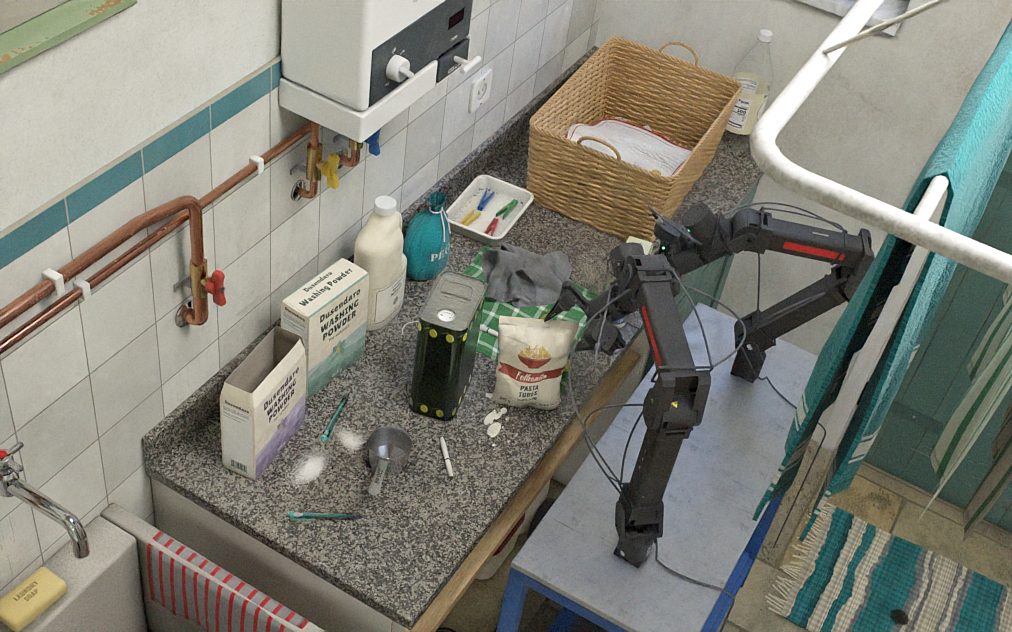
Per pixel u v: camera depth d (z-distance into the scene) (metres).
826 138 3.123
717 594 2.229
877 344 3.379
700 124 3.080
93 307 1.844
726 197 3.001
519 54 2.880
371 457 2.214
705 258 2.457
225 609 2.053
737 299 3.553
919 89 2.927
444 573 2.088
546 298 2.633
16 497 1.882
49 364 1.809
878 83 2.971
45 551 2.019
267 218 2.183
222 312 2.188
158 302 1.993
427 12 2.005
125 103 1.716
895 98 2.970
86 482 2.037
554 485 3.439
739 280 3.512
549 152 2.754
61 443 1.925
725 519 2.361
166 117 1.812
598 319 2.157
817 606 3.247
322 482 2.196
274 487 2.174
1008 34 0.939
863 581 3.329
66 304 1.753
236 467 2.175
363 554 2.095
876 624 3.230
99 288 1.836
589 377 2.481
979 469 3.457
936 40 2.841
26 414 1.813
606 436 2.478
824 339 3.476
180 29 1.752
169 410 2.174
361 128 1.984
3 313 1.643
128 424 2.074
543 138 2.733
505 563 3.222
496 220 2.791
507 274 2.638
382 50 1.923
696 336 2.735
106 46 1.631
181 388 2.177
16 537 1.928
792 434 1.104
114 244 1.782
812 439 3.704
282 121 2.086
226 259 2.121
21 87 1.527
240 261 2.166
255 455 2.131
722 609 3.041
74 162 1.676
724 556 2.295
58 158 1.644
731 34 3.096
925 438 3.492
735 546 2.316
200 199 1.954
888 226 0.731
